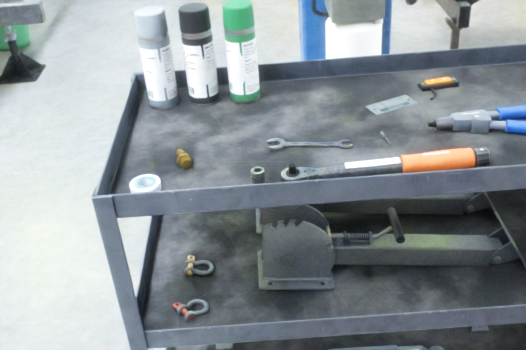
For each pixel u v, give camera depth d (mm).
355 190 1060
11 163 2914
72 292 2163
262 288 1340
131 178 1173
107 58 3892
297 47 3828
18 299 2153
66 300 2132
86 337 1987
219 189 1052
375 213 1558
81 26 4414
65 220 2514
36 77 3704
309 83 1458
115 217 1072
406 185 1058
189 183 1146
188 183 1146
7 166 2894
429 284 1341
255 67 1367
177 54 3868
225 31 1326
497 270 1362
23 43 4131
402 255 1350
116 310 2076
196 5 1317
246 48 1330
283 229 1294
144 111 1398
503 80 1402
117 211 1071
